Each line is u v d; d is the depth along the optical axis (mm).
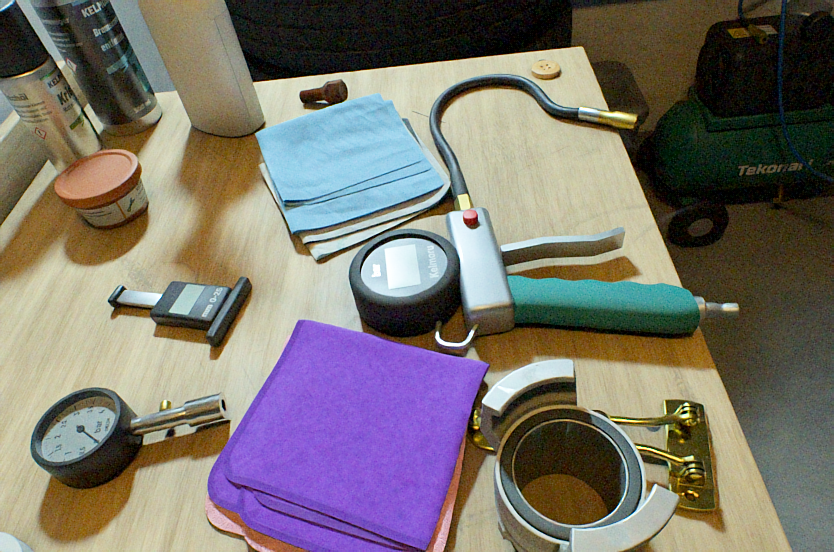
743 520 305
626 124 534
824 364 1346
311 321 413
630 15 1554
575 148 534
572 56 647
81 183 511
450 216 445
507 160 533
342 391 370
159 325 444
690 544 300
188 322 430
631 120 531
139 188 528
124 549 331
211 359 416
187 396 397
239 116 591
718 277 1551
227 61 553
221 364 412
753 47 1327
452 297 403
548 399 293
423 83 643
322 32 881
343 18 864
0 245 532
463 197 471
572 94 595
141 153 610
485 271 403
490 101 603
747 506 310
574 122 562
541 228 469
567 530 253
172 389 402
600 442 288
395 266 413
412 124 591
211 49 539
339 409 362
